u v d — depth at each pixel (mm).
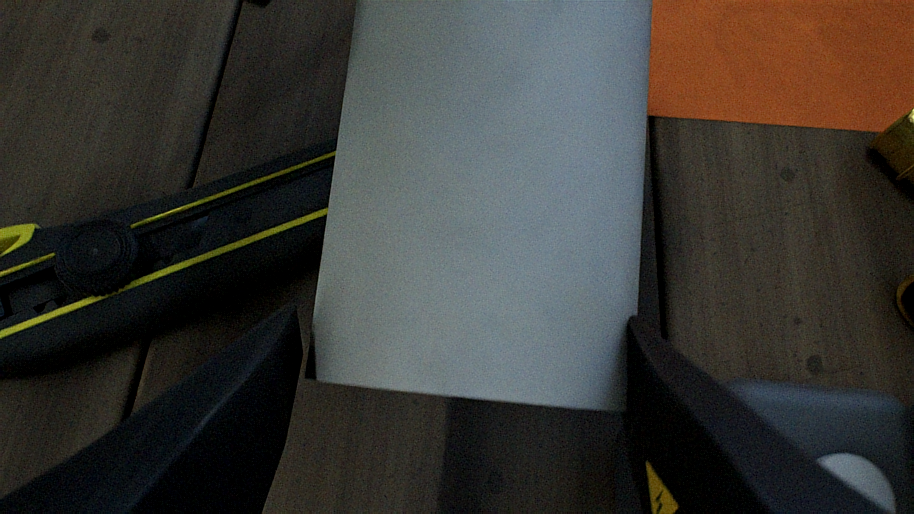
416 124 90
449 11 92
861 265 197
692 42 227
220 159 196
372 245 90
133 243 161
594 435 171
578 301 86
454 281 84
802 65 227
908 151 195
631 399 92
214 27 216
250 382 79
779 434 69
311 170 181
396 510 160
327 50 215
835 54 230
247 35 216
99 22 213
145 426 68
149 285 163
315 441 166
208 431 69
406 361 83
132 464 62
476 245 84
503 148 86
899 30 237
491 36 90
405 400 171
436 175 87
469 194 86
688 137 211
